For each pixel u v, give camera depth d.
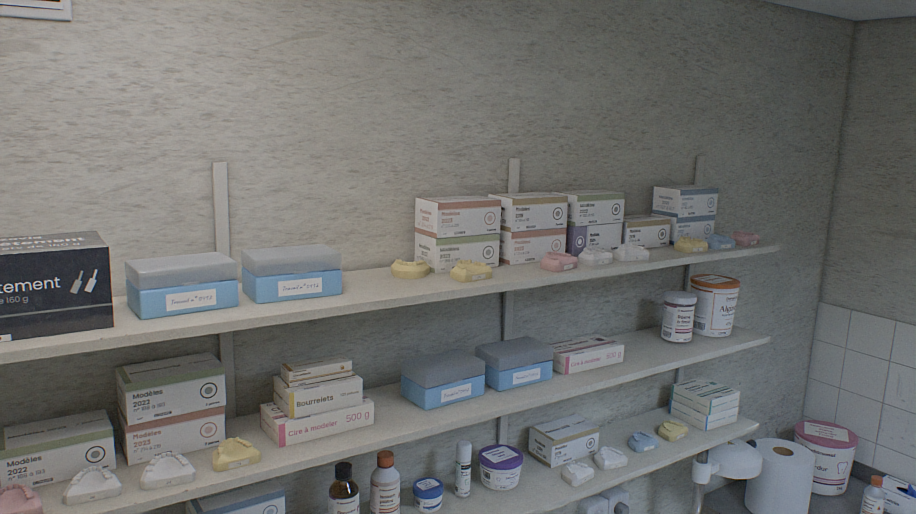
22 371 1.102
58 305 0.942
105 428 1.086
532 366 1.505
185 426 1.153
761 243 1.854
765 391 2.391
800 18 2.119
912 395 2.244
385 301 1.188
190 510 1.233
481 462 1.569
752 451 1.978
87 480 1.033
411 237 1.470
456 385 1.396
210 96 1.191
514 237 1.478
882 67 2.243
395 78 1.383
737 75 1.993
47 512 0.976
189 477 1.069
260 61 1.228
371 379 1.477
